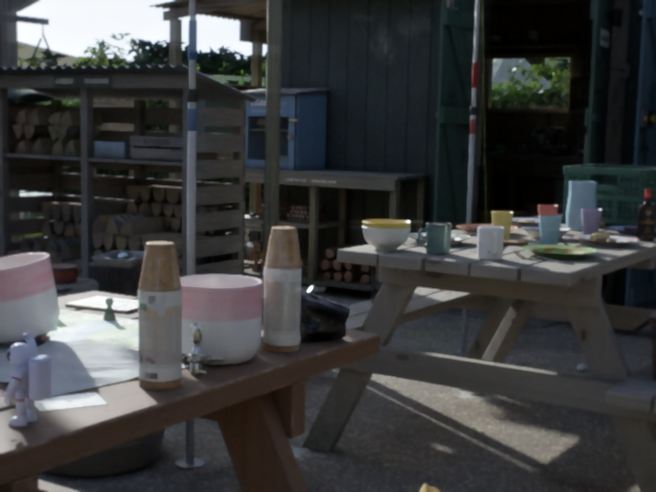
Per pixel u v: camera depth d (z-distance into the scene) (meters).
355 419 3.913
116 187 5.798
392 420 3.911
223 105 8.042
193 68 3.191
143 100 5.900
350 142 6.978
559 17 8.709
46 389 1.250
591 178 4.379
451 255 3.004
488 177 8.589
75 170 12.739
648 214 3.492
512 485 3.231
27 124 5.893
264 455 1.629
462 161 6.342
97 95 6.047
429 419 3.936
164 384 1.433
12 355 1.241
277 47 5.256
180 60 7.905
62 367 1.523
